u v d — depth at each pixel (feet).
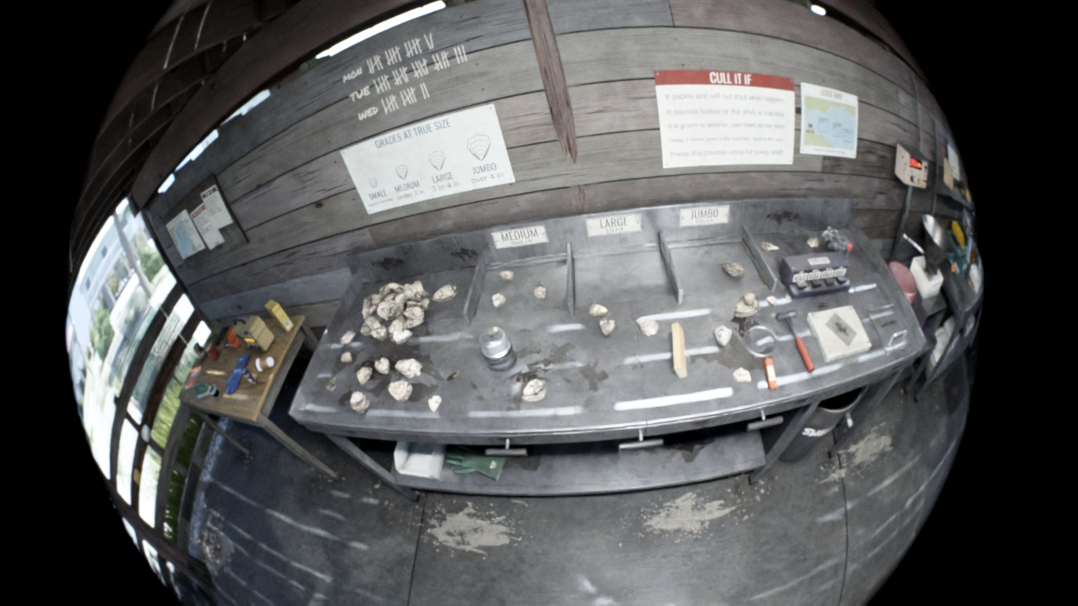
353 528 5.355
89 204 1.176
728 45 2.808
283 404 7.970
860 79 2.350
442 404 3.521
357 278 5.282
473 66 3.374
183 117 3.242
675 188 4.158
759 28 2.527
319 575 4.557
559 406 3.237
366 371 3.947
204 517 5.316
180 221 4.825
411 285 4.946
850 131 2.983
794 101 3.030
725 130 3.529
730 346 3.203
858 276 3.224
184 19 1.004
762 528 3.883
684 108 3.450
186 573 2.800
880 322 2.657
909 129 2.328
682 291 3.631
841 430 4.382
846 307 2.908
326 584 4.415
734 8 2.450
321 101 3.603
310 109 3.666
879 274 3.103
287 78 9.481
